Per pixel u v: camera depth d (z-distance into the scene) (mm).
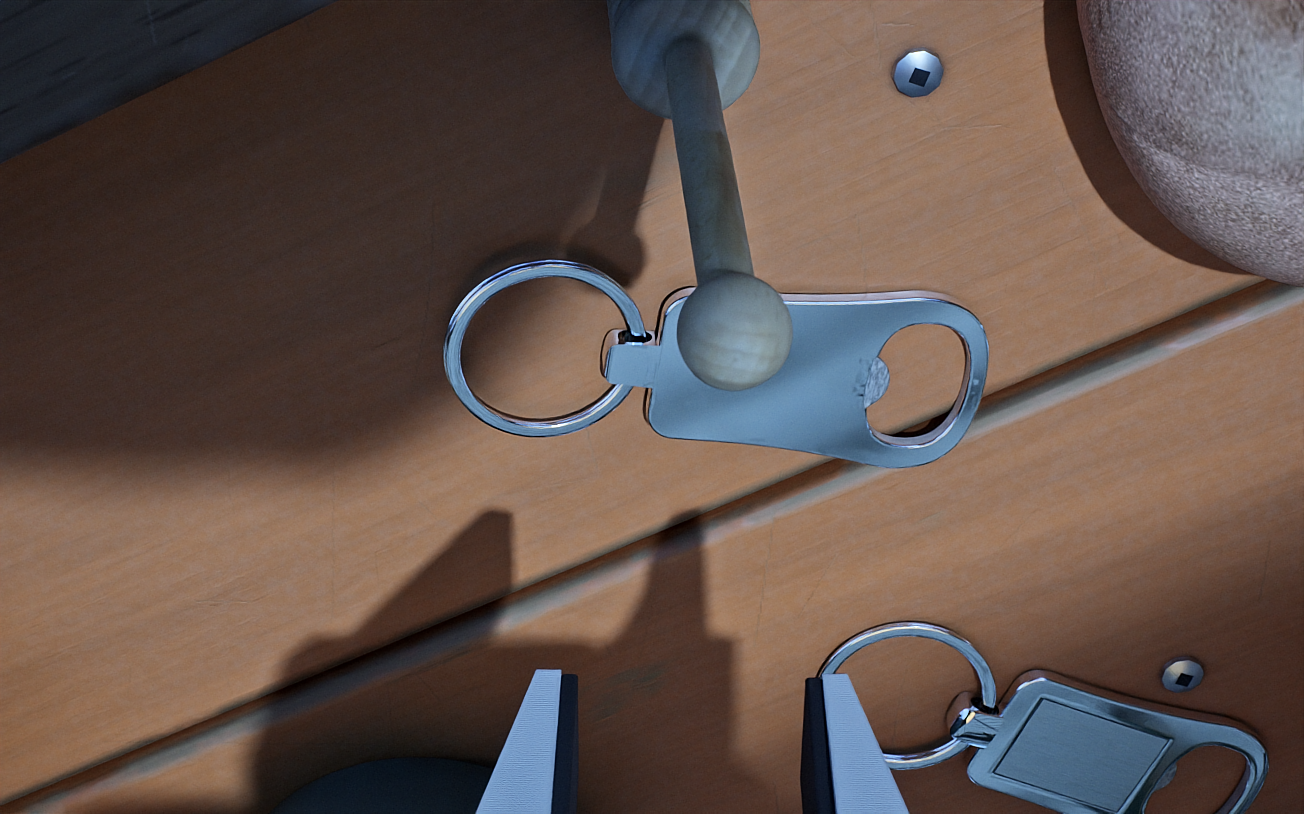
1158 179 306
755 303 222
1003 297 346
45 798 395
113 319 341
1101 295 347
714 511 371
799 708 389
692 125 267
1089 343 352
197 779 391
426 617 375
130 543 364
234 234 334
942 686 388
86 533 362
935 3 319
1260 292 351
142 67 266
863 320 343
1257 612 382
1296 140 289
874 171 333
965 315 344
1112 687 390
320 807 376
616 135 328
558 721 251
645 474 361
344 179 330
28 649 374
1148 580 377
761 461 361
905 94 327
